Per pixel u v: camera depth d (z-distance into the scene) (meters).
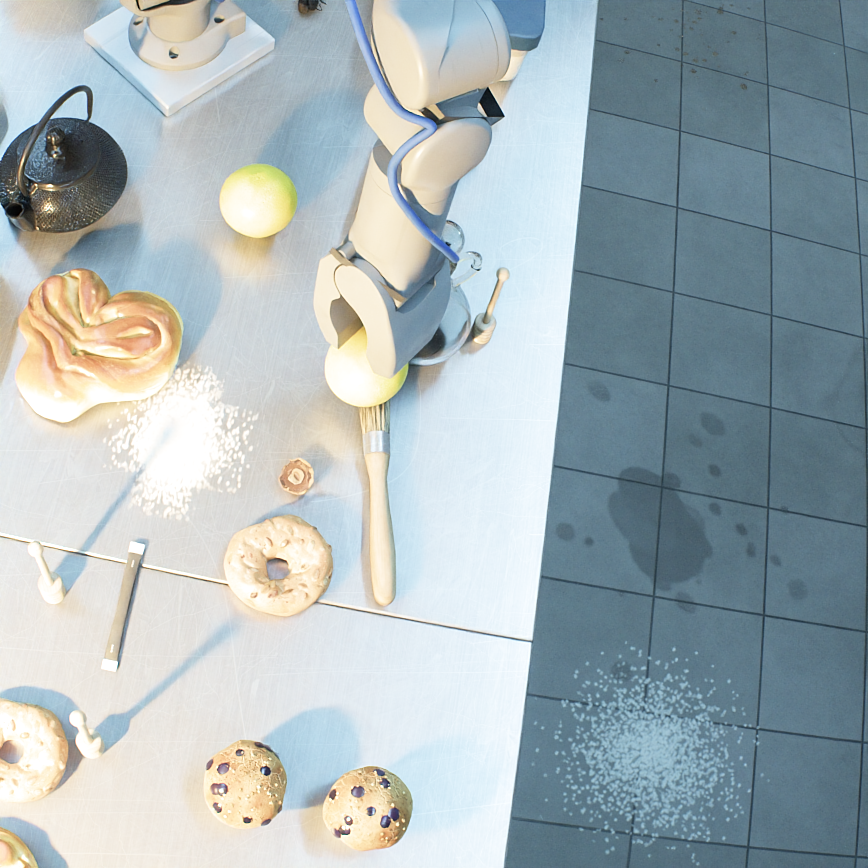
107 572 1.022
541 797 1.896
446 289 1.005
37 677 0.974
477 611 1.062
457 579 1.071
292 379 1.126
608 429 2.191
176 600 1.022
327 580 1.033
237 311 1.146
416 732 1.009
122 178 1.145
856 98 2.661
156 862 0.928
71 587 1.011
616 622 2.041
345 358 1.053
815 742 2.004
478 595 1.068
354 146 1.248
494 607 1.066
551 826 1.879
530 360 1.175
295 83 1.271
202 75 1.237
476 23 0.762
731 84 2.604
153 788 0.953
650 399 2.231
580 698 1.976
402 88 0.778
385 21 0.762
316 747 0.990
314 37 1.303
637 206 2.412
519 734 1.022
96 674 0.984
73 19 1.266
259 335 1.139
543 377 1.169
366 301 0.951
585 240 2.356
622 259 2.351
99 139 1.130
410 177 0.833
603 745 1.948
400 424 1.125
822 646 2.081
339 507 1.082
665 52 2.611
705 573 2.104
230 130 1.233
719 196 2.460
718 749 1.974
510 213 1.243
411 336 0.990
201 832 0.945
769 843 1.917
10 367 1.085
